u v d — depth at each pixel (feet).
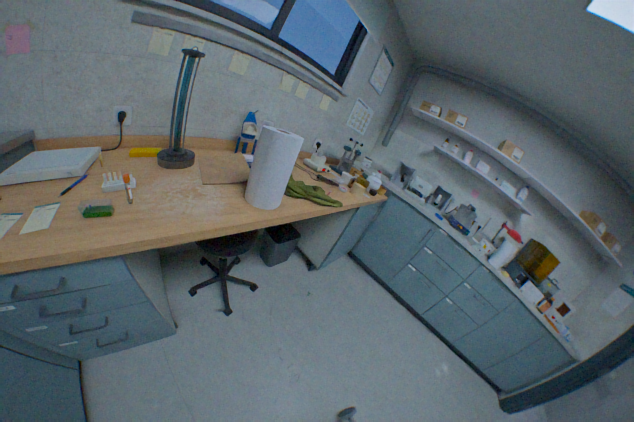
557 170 1.481
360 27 2.577
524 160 2.343
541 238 2.025
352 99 3.912
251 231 2.373
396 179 5.636
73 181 0.610
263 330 2.629
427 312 3.582
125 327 0.892
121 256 0.700
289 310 3.235
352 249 5.411
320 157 3.474
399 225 4.222
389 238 4.465
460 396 1.561
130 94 1.110
